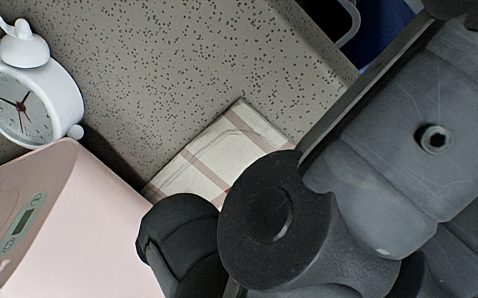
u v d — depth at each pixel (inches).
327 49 7.92
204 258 2.67
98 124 10.13
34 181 8.59
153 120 9.49
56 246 6.97
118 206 8.34
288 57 7.55
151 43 8.29
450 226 2.06
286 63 7.63
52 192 7.60
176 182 10.35
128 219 8.46
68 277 7.05
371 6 33.09
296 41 7.34
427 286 2.07
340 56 8.21
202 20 7.65
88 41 8.74
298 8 8.00
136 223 8.62
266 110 8.38
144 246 3.15
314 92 7.80
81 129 9.80
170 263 2.74
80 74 9.36
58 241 7.03
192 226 2.87
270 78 7.92
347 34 20.36
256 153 9.00
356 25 19.97
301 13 7.97
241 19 7.40
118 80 9.12
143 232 3.18
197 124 9.15
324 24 25.90
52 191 7.64
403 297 2.07
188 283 2.53
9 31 8.43
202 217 3.00
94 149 10.73
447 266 2.06
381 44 22.79
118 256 8.01
